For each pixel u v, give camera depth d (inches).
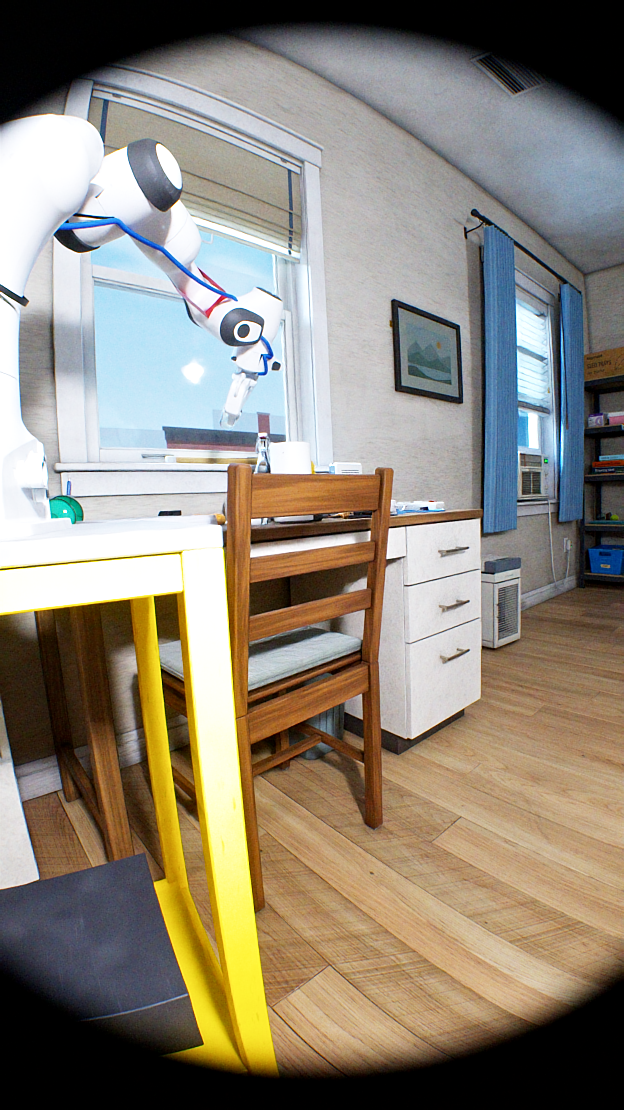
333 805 46.58
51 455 48.43
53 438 48.45
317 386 71.44
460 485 99.87
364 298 78.21
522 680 75.80
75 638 30.83
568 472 127.16
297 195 68.29
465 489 101.23
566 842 38.12
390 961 28.30
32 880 32.50
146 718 25.12
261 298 38.77
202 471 59.76
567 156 88.48
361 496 36.09
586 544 152.83
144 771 53.87
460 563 57.90
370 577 39.33
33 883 21.03
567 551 141.56
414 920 31.69
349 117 74.02
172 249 29.81
